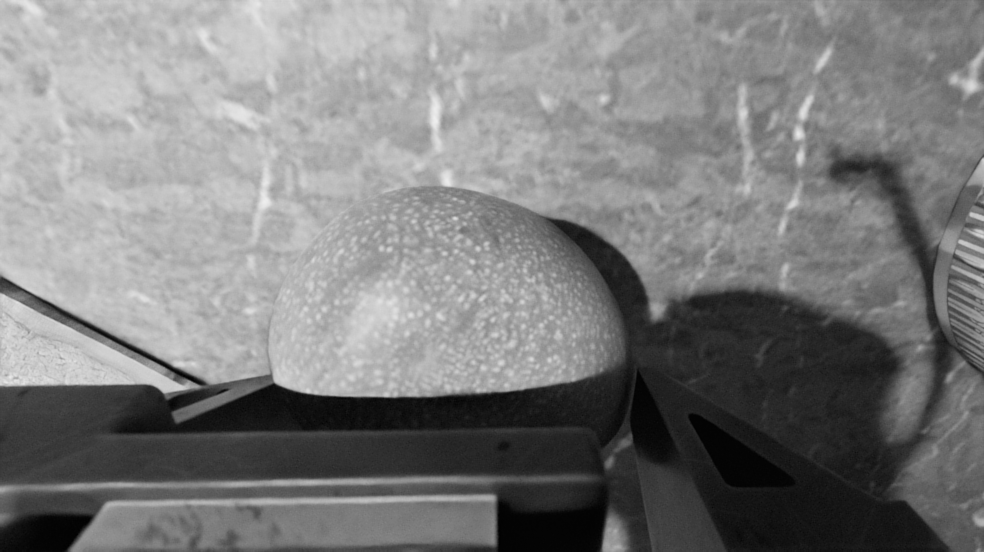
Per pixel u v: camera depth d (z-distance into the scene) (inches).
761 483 3.35
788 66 5.86
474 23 5.48
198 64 5.51
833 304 7.37
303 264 3.08
